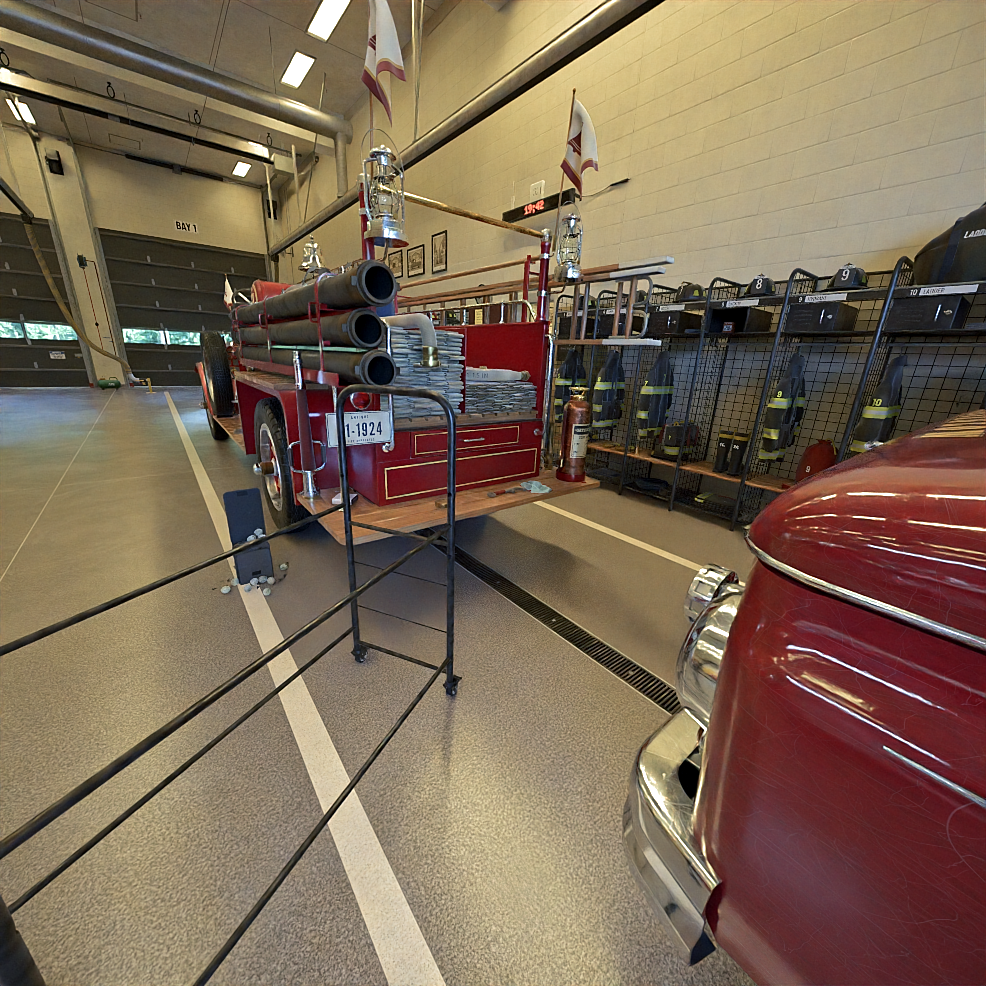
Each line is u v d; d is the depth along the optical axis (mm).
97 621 2166
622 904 1125
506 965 1003
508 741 1588
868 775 413
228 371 4919
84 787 575
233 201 13386
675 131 4040
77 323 11961
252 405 3614
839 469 527
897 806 399
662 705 1805
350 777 1429
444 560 2960
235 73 8105
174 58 6239
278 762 1470
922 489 414
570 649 2106
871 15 2921
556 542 3326
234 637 2090
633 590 2674
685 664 670
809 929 490
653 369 4136
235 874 1154
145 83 7456
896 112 2903
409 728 1625
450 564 1569
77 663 1880
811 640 463
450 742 1574
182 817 1287
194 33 7105
